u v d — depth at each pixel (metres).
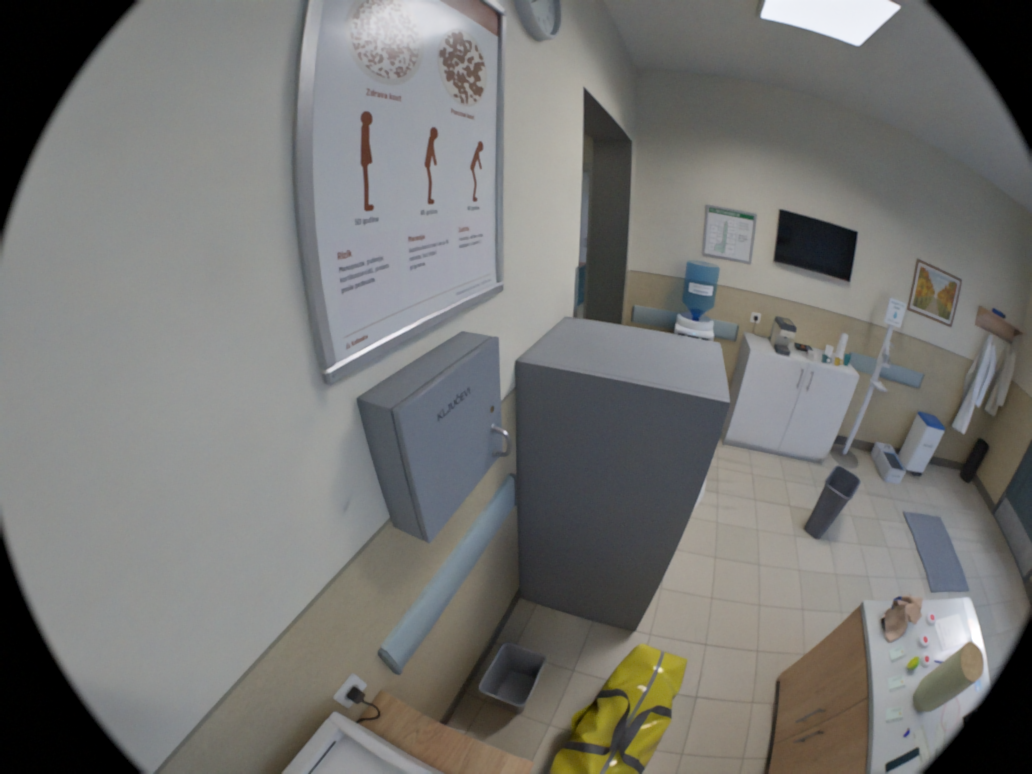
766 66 1.497
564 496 1.270
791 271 2.412
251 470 0.372
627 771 0.721
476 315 0.848
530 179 0.950
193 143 0.204
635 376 1.023
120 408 0.199
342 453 0.532
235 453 0.348
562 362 1.097
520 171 0.885
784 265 2.419
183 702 0.199
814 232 2.143
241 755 0.251
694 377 1.024
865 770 0.263
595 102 1.405
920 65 0.534
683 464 1.033
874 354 2.304
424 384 0.589
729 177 2.310
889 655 0.555
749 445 2.786
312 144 0.337
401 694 0.762
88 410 0.161
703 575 1.782
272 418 0.399
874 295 2.125
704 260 2.693
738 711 1.029
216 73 0.184
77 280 0.131
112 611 0.151
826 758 0.453
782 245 2.311
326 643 0.505
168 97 0.149
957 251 1.498
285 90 0.275
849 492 1.815
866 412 2.518
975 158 0.878
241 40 0.184
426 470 0.608
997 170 0.727
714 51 1.532
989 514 1.405
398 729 0.574
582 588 1.487
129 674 0.137
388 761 0.382
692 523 2.145
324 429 0.490
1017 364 1.292
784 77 1.555
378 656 0.660
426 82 0.477
